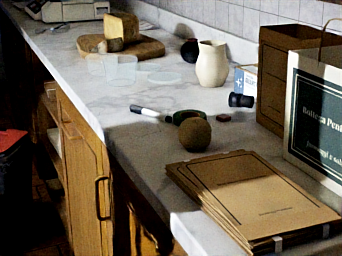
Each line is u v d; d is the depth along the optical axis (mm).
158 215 941
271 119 1186
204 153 1087
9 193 2167
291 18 1498
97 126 1271
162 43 1971
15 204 2235
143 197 1006
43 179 2728
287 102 1018
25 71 2586
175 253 878
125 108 1358
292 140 1020
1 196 2160
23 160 2220
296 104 991
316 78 924
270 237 758
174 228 856
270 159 1058
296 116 996
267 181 915
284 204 839
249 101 1325
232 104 1348
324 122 920
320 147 941
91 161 1413
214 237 793
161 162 1046
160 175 991
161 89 1516
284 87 1117
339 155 895
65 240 2393
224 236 796
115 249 1310
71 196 1802
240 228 771
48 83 2416
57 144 2370
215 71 1500
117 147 1125
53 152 2384
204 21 2021
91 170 1429
